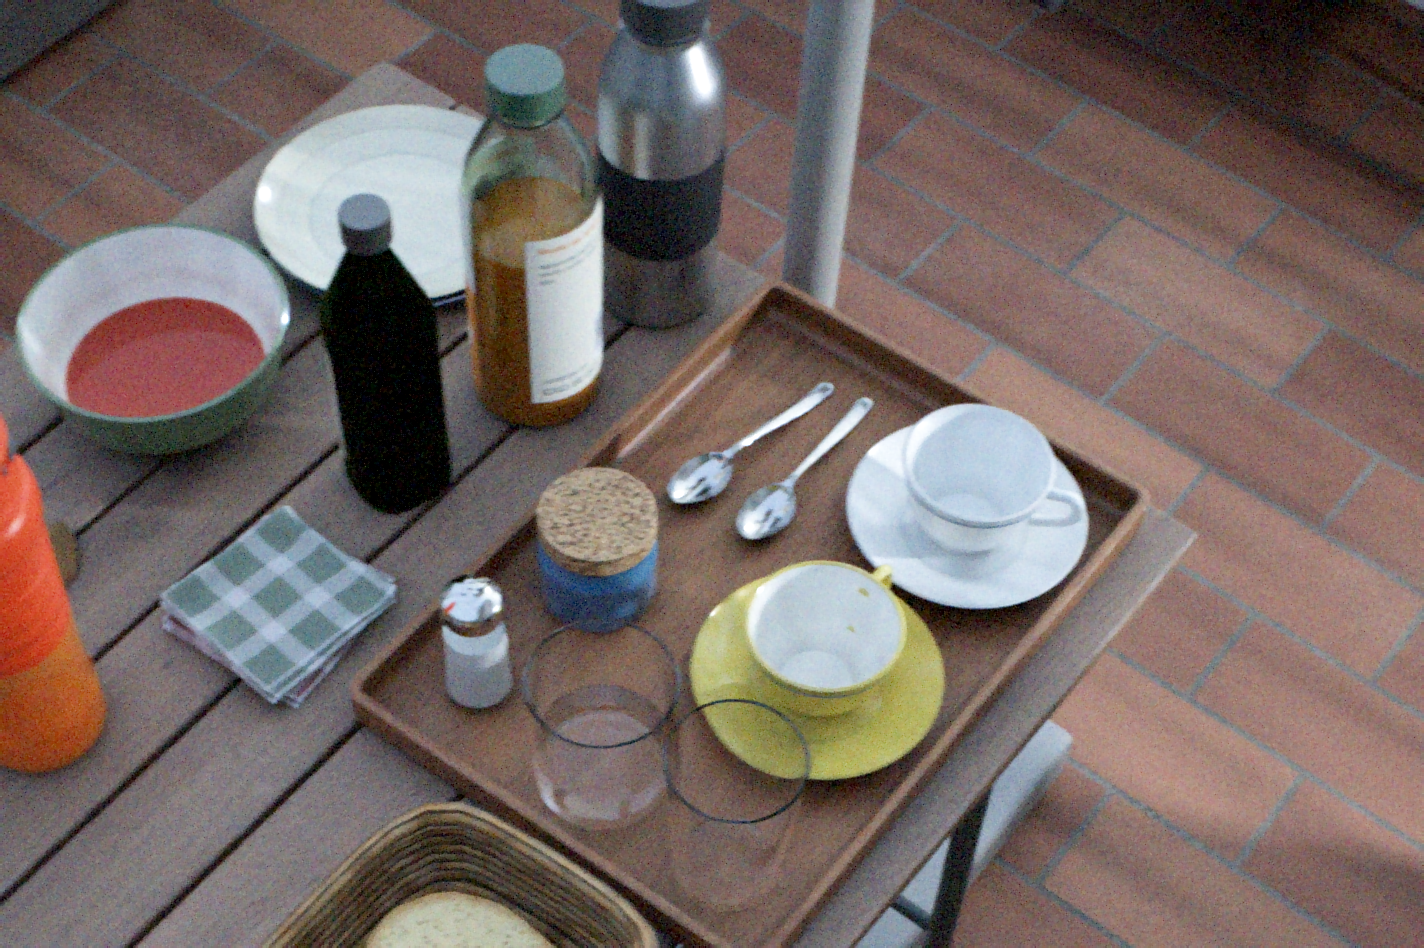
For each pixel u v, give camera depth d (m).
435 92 1.344
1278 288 2.277
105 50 2.427
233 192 1.296
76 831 1.079
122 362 1.194
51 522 1.168
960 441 1.149
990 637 1.135
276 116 2.374
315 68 2.415
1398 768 1.977
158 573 1.152
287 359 1.236
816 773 1.069
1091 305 2.256
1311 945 1.883
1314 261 2.299
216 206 1.290
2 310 2.222
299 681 1.101
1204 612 2.060
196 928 1.047
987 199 2.331
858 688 1.043
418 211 1.273
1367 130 2.409
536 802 1.079
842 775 1.066
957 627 1.138
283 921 0.979
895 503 1.168
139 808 1.080
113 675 1.119
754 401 1.212
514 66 1.013
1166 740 1.986
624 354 1.236
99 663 1.122
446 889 1.046
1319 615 2.062
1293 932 1.889
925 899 1.823
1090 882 1.910
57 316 1.183
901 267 2.276
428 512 1.176
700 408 1.209
